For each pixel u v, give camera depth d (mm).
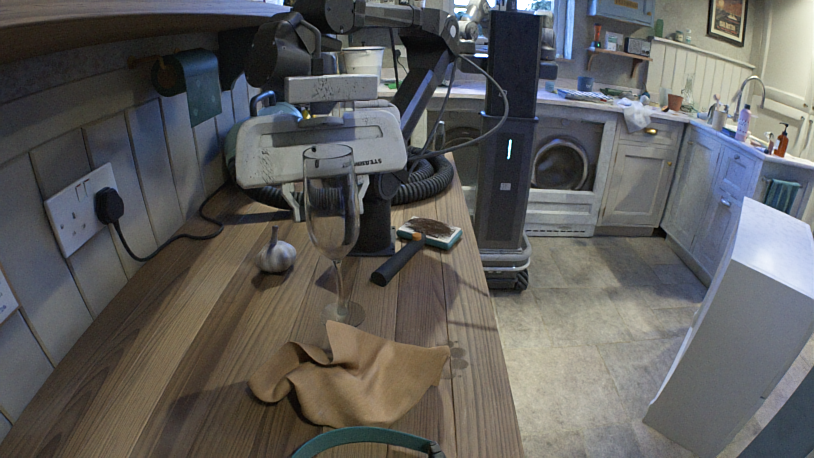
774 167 1404
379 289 537
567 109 2066
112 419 308
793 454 597
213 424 328
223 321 466
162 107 611
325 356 347
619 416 1243
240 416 341
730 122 2530
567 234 2470
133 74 511
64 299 388
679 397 1055
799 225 1027
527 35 1382
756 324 799
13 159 298
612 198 2322
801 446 578
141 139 559
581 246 2385
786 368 724
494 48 1421
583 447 1147
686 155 2086
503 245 1837
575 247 2374
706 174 1899
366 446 321
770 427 719
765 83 2157
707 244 1898
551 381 1438
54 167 367
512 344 1641
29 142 318
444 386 387
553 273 2121
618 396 1330
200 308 486
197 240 651
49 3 154
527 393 1393
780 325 734
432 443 292
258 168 393
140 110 546
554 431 1224
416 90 602
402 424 344
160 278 543
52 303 365
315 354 341
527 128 1558
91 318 442
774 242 911
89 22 212
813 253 839
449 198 811
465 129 2232
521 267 1878
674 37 2313
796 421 624
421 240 623
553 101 2026
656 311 1774
